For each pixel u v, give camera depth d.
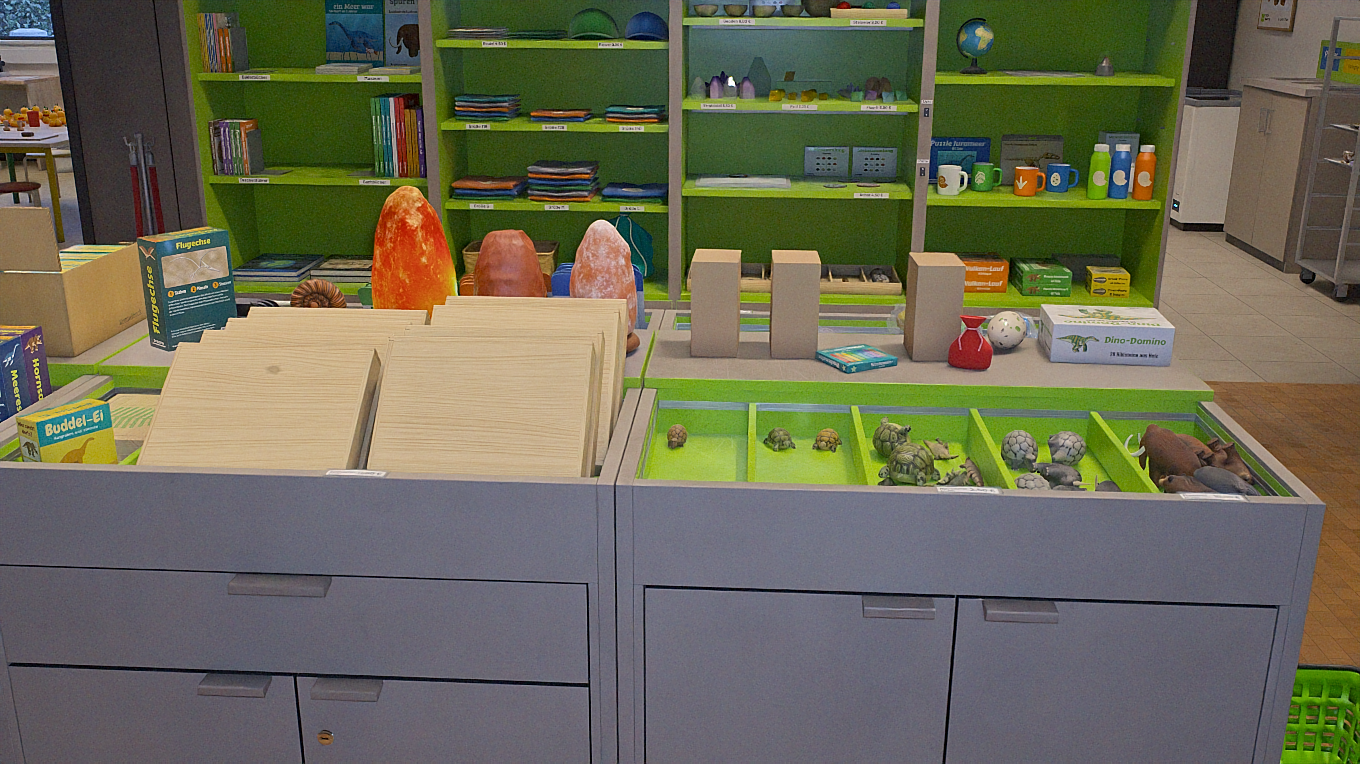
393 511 1.582
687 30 4.426
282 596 1.629
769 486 1.550
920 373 1.948
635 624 1.612
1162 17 4.277
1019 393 1.893
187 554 1.618
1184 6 4.059
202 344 1.771
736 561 1.576
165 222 4.885
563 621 1.616
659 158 4.684
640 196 4.473
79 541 1.621
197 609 1.642
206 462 1.656
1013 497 1.528
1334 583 3.262
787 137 4.632
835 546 1.562
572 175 4.375
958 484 1.720
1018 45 4.485
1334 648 2.940
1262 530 1.522
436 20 4.220
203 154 4.365
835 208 4.703
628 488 1.554
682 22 4.119
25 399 1.842
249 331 1.835
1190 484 1.599
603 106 4.637
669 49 4.137
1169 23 4.203
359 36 4.567
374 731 1.684
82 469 1.590
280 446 1.667
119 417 1.855
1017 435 1.812
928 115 4.146
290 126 4.727
